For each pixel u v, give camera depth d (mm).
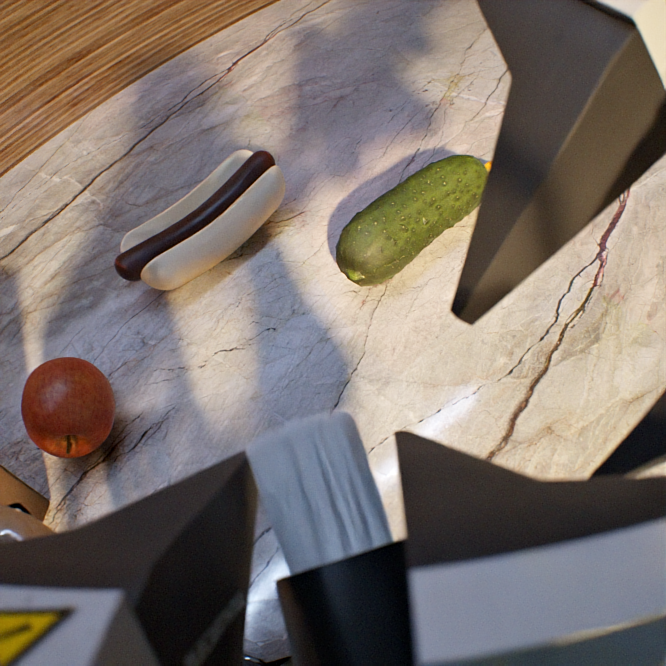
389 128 526
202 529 78
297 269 450
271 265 456
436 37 611
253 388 399
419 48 601
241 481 102
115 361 431
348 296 428
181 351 426
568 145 90
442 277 423
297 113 562
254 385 400
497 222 101
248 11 709
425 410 370
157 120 602
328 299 429
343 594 88
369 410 376
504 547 54
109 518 79
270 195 447
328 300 429
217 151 549
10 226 552
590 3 84
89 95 633
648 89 89
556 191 97
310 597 90
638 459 80
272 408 388
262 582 327
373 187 485
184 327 437
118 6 585
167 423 395
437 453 90
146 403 407
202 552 76
